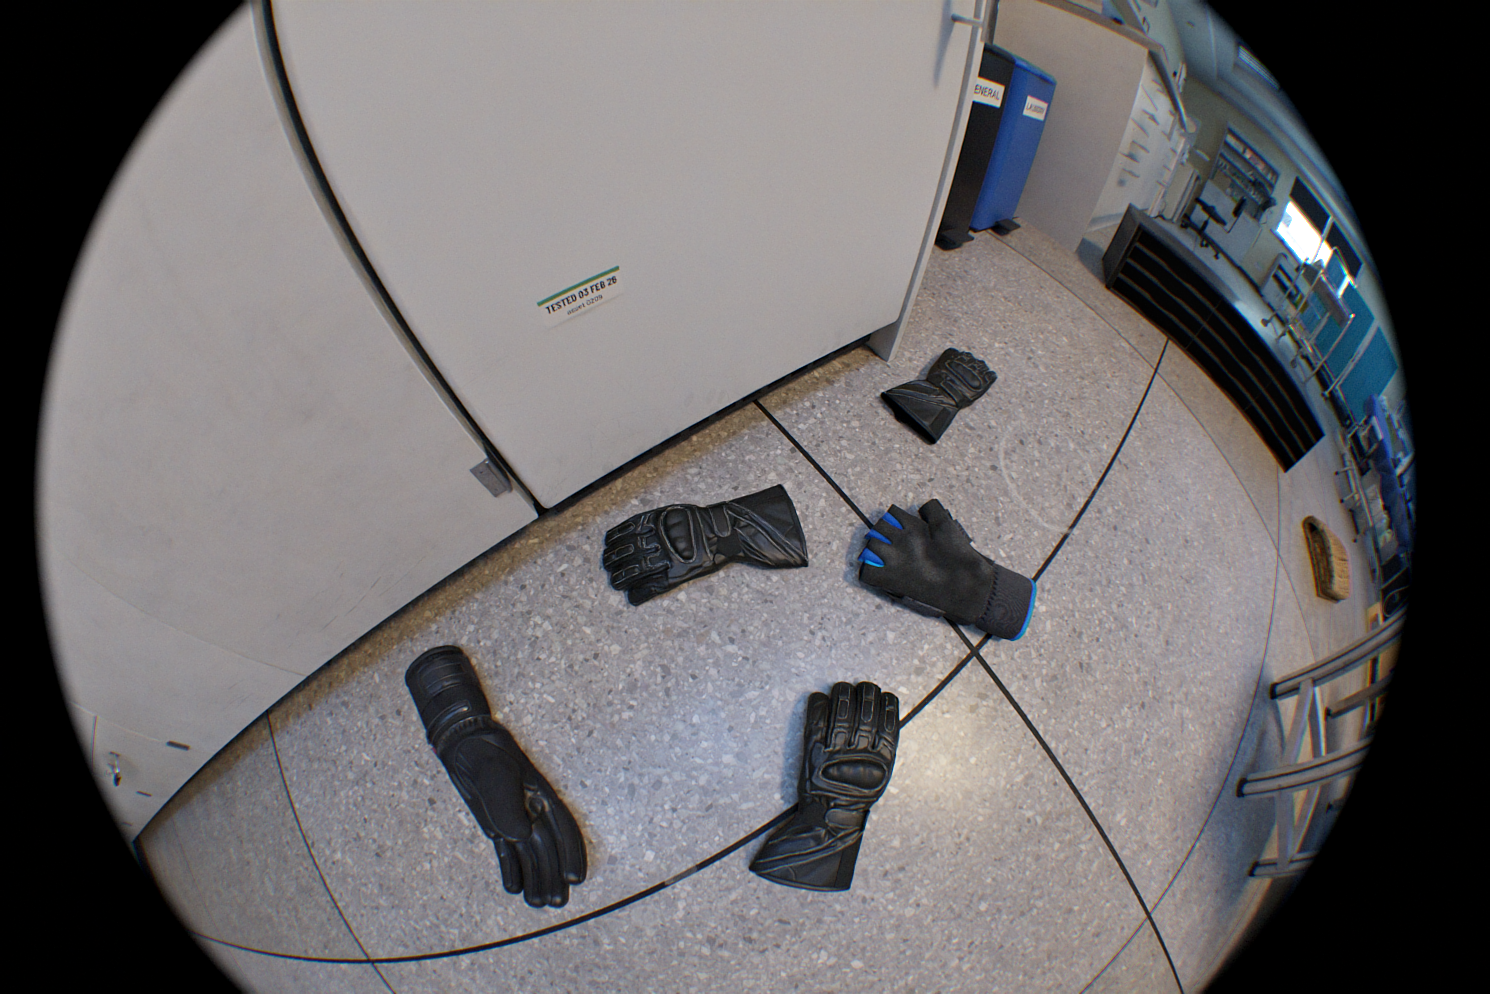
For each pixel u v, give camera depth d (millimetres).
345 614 312
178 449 102
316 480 211
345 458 220
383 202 132
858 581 470
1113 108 451
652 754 386
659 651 439
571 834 316
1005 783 342
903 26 170
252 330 117
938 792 349
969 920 259
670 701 413
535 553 495
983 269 802
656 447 518
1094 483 521
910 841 325
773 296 375
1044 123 624
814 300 413
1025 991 166
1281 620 328
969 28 175
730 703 411
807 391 605
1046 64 514
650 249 264
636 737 395
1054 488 519
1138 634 401
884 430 570
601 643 443
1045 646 414
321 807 300
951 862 305
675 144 206
